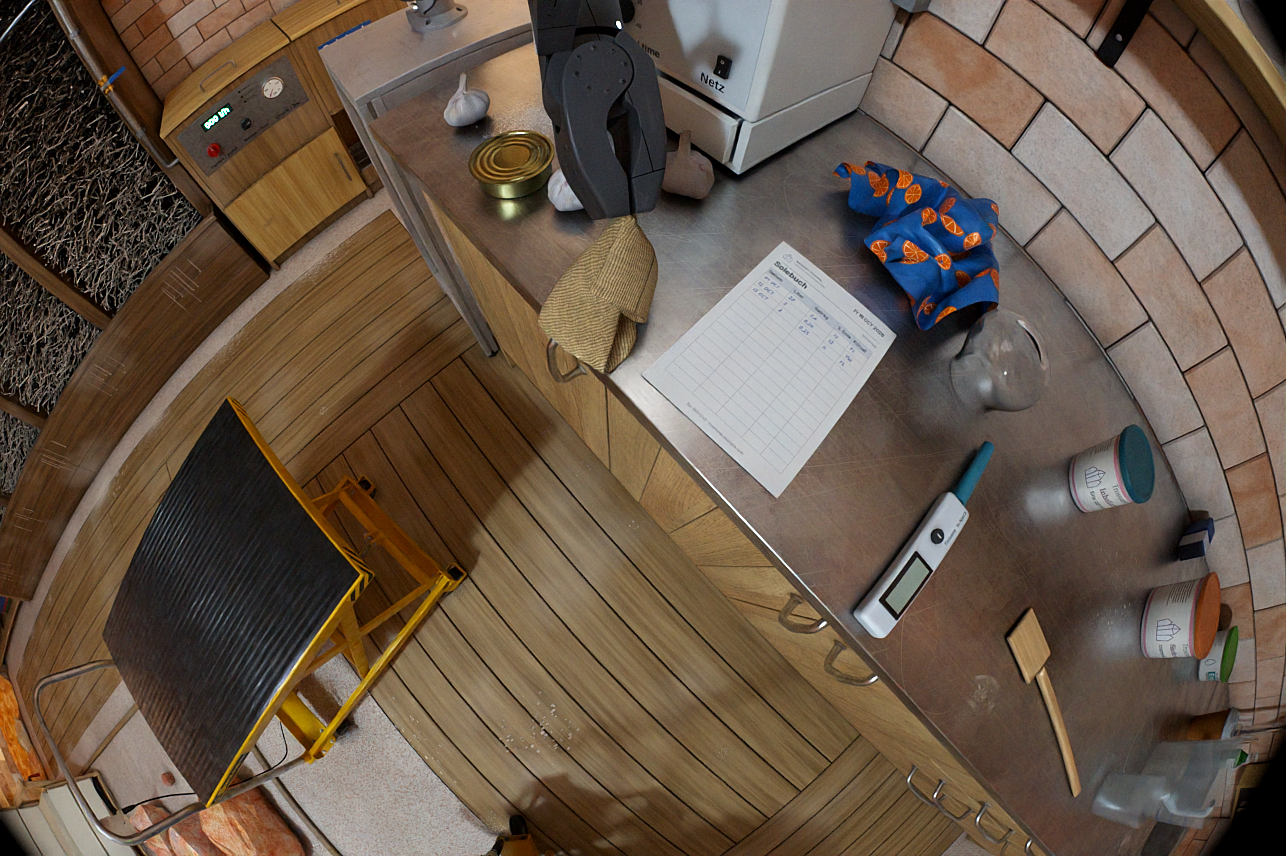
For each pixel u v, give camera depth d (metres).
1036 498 0.335
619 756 0.975
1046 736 0.240
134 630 0.470
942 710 0.271
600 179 0.272
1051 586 0.302
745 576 0.668
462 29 0.572
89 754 0.608
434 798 0.899
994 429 0.362
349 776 0.897
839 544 0.328
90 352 0.929
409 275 1.485
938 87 0.406
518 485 1.238
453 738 0.977
